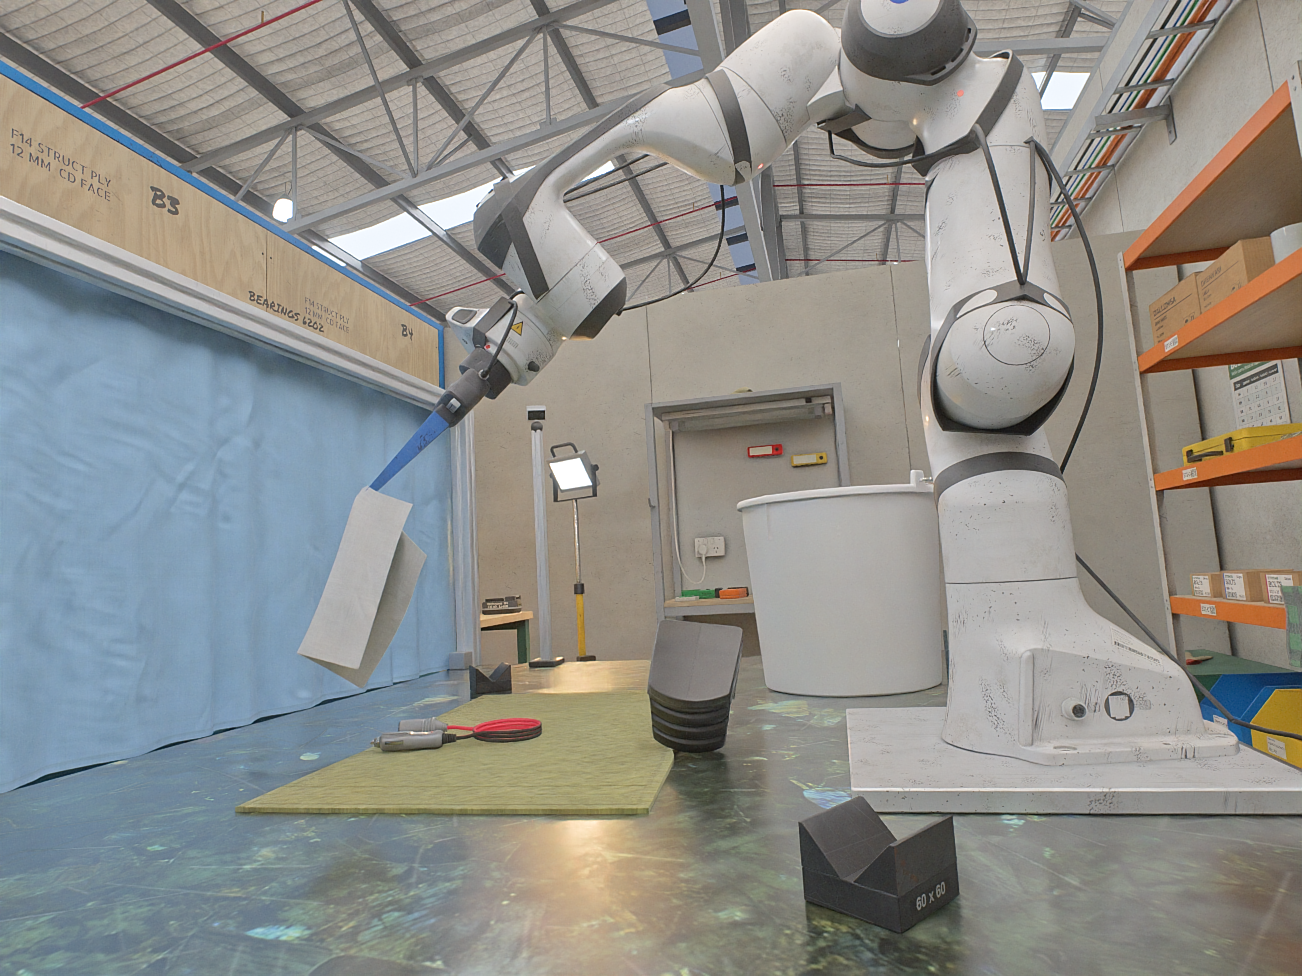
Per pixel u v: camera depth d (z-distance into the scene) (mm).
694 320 3193
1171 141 2748
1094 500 2762
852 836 420
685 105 747
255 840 561
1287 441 1465
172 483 994
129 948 394
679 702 724
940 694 994
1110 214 3382
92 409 895
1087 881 410
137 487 929
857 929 373
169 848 552
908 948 352
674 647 785
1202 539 2666
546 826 559
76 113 1765
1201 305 1829
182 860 525
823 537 1031
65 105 1739
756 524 1110
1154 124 2882
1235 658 2312
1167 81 2616
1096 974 319
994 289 602
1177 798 499
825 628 1028
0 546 767
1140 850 446
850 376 3016
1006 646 621
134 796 705
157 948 393
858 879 384
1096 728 596
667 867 468
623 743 801
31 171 1650
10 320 799
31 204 1645
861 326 3025
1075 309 2841
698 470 3099
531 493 3291
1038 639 614
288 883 474
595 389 3268
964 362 599
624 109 753
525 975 348
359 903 439
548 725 922
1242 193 1793
